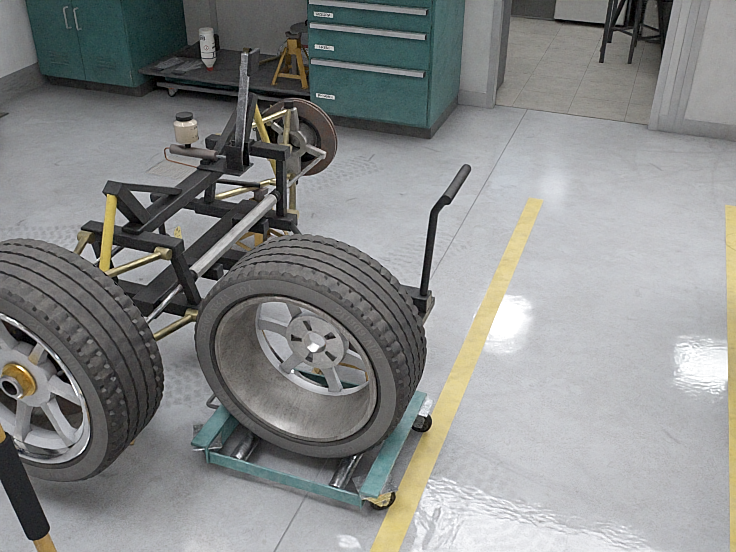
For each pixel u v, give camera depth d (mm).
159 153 4196
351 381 2636
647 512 2173
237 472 2291
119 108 4754
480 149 4262
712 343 2821
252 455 2348
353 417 2157
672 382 2639
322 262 2009
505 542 2087
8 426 2077
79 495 2213
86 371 1784
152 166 4058
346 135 4416
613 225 3555
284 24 4995
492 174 3998
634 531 2118
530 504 2196
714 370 2693
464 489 2241
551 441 2404
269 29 5049
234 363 2225
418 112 4247
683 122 4435
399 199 3758
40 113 4681
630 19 6544
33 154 4179
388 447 2223
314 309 1969
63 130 4460
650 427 2457
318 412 2274
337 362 2226
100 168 4035
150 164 4078
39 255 1878
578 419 2486
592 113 4718
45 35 4854
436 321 2926
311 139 3239
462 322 2922
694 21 4152
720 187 3890
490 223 3564
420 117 4258
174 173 3993
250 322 2266
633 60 5602
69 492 2222
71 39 4801
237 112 2504
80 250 2223
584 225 3553
